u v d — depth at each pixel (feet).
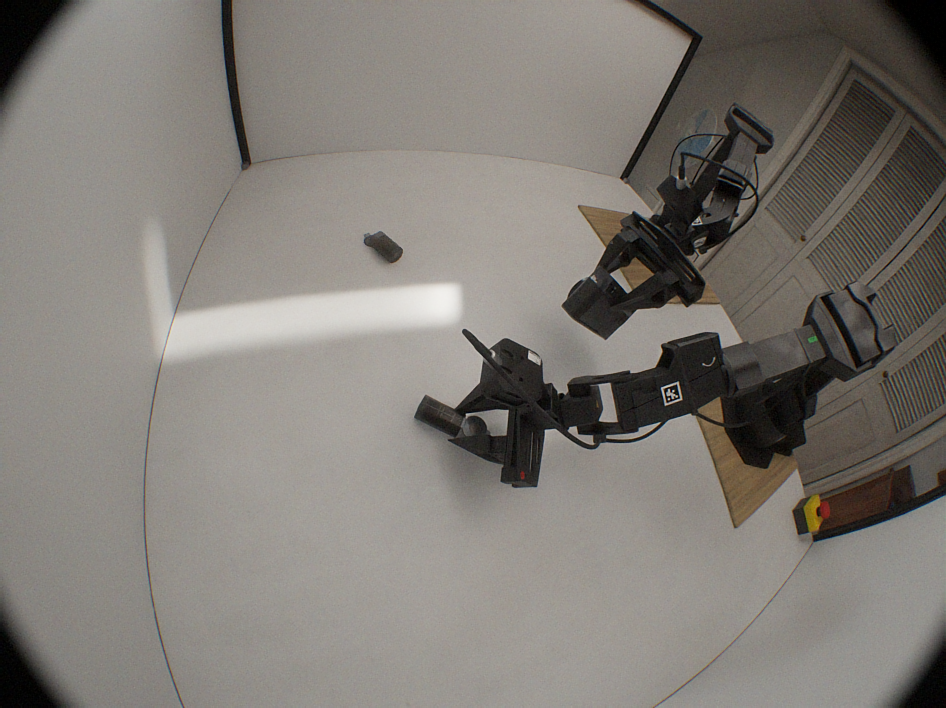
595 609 1.038
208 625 0.659
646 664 0.899
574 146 2.823
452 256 1.876
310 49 1.442
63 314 0.454
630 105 2.395
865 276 2.342
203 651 0.582
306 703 0.613
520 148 2.769
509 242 2.062
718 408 1.707
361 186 2.102
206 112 1.217
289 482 1.072
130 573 0.549
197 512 0.886
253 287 1.474
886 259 1.891
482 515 1.182
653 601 1.077
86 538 0.395
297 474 1.097
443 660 0.847
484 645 0.906
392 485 1.170
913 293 1.506
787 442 1.576
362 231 1.844
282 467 1.093
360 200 2.008
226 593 0.765
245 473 1.035
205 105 1.173
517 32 1.691
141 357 0.963
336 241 1.759
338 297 1.557
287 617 0.799
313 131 2.085
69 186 0.357
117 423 0.743
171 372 1.126
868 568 0.584
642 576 1.139
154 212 0.978
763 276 4.315
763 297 4.397
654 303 1.193
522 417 1.007
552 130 2.624
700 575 1.163
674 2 2.345
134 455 0.819
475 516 1.175
